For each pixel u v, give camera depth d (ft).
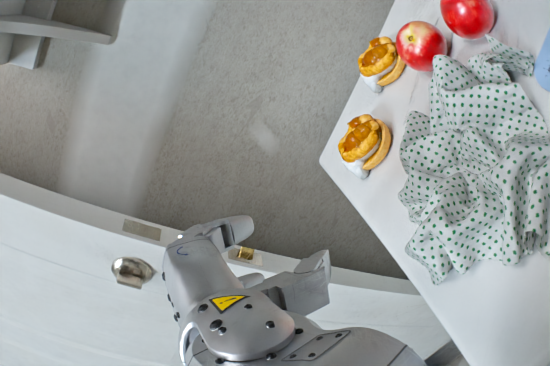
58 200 1.416
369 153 1.497
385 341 0.312
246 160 2.267
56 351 2.084
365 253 2.848
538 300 0.636
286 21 1.907
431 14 1.380
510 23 0.911
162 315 1.845
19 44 1.559
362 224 2.694
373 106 1.694
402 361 0.286
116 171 2.125
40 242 1.429
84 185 2.120
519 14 0.866
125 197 2.218
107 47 1.770
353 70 2.117
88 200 2.173
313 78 2.099
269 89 2.083
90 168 2.078
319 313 1.988
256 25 1.890
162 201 2.286
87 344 2.042
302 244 2.666
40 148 1.942
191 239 0.742
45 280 1.599
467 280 0.900
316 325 0.435
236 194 2.365
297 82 2.094
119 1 1.660
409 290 2.072
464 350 0.807
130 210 2.267
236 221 0.970
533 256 0.700
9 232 1.372
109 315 1.816
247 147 2.228
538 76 0.777
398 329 2.359
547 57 0.740
